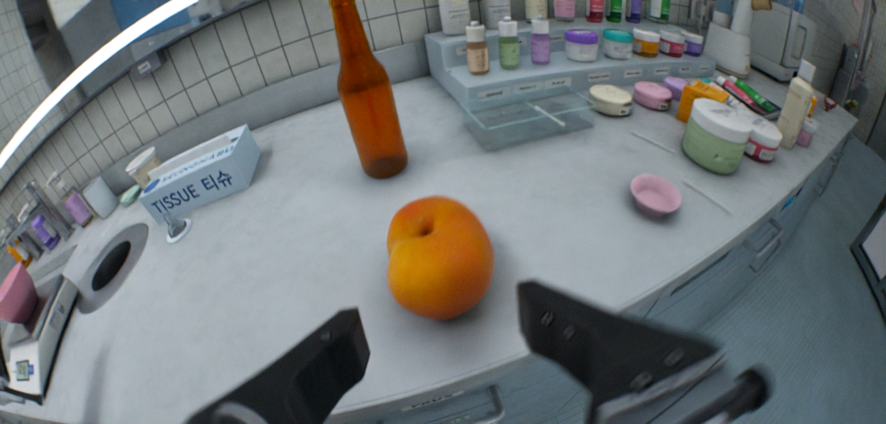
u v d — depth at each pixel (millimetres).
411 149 423
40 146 377
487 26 545
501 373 216
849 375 420
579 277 242
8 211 384
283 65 554
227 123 577
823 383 497
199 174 385
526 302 119
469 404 338
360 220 333
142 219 436
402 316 243
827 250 890
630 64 484
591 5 545
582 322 92
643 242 253
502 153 386
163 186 372
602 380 64
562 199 311
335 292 269
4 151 284
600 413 57
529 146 390
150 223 418
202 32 446
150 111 496
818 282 808
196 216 401
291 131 550
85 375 203
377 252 297
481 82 458
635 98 452
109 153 501
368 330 237
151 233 394
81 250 414
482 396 327
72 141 429
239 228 359
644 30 506
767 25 490
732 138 259
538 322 113
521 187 334
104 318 271
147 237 386
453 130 446
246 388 80
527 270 256
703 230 247
